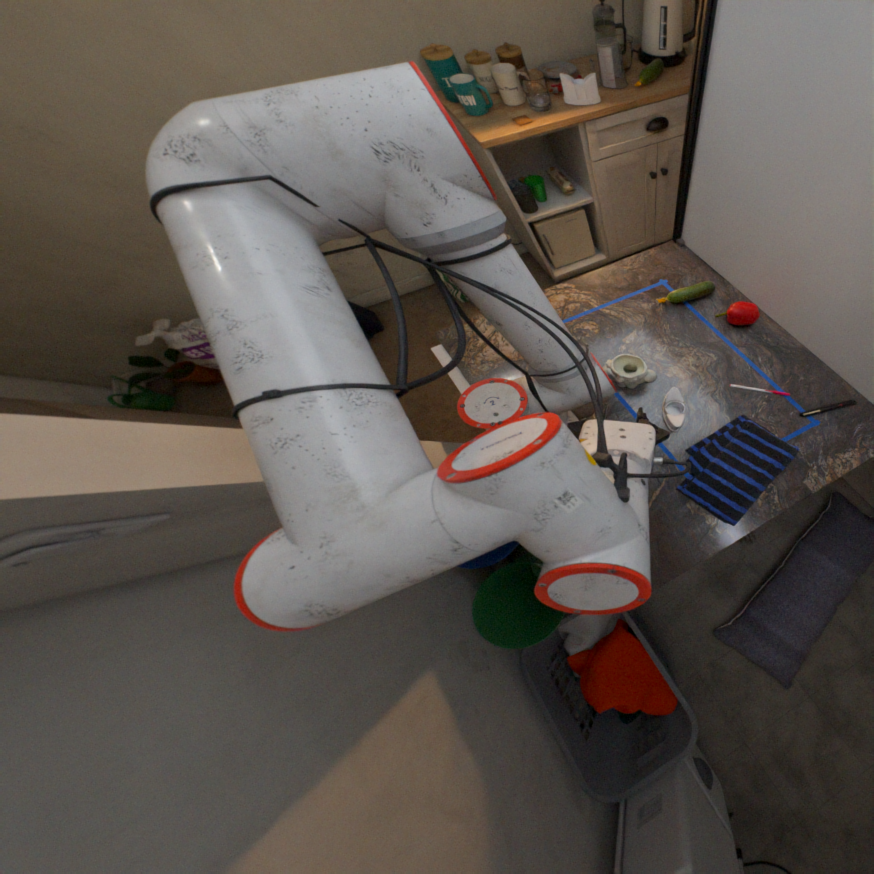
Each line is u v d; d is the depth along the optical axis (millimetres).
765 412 745
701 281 890
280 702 529
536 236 1592
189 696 459
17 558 275
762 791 1062
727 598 1271
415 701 697
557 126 1050
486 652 937
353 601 166
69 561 347
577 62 1170
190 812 403
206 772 430
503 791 724
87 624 430
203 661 491
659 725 1085
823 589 1177
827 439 721
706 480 658
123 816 368
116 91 825
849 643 1219
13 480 236
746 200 644
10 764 338
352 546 161
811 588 1181
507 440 192
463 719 756
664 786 883
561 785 853
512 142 1049
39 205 939
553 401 538
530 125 1023
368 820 523
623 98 1085
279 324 197
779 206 592
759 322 840
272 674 543
